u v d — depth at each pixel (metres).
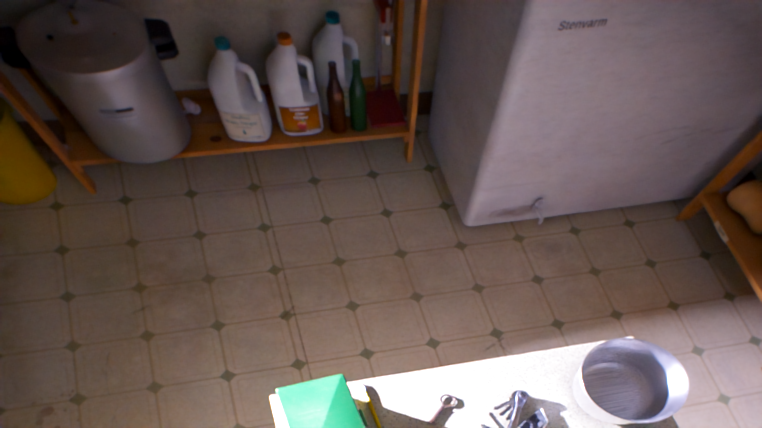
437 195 1.759
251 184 1.720
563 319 1.618
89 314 1.511
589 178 1.543
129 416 1.411
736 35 1.152
